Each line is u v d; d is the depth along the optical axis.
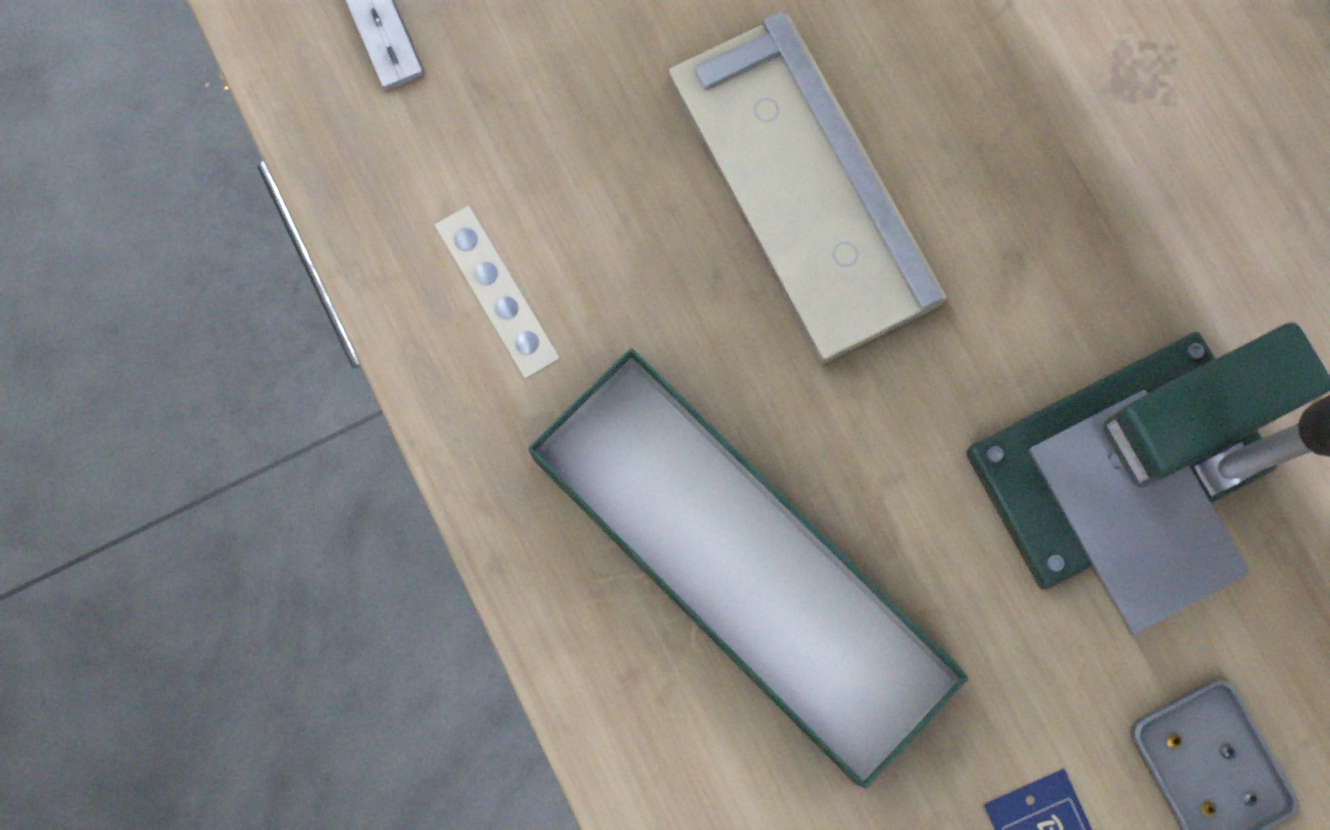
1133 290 1.002
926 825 0.931
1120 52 1.036
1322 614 0.960
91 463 1.879
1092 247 1.008
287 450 1.885
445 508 0.968
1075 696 0.948
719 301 0.997
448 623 1.844
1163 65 1.034
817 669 0.947
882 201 0.985
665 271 1.001
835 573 0.959
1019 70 1.033
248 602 1.847
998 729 0.943
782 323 0.995
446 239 1.003
